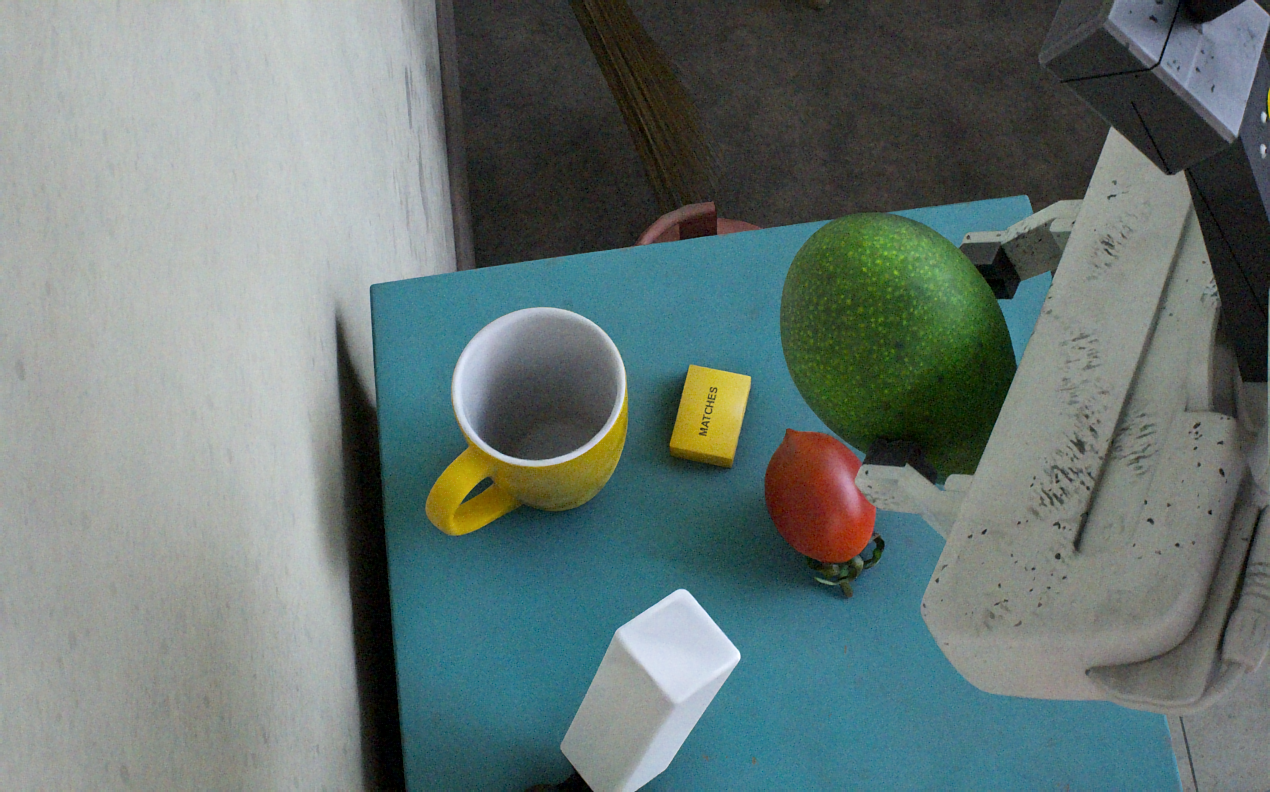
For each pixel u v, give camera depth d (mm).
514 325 761
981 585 374
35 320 414
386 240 1167
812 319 435
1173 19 294
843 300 428
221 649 557
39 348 414
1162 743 749
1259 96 310
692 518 818
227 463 607
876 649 781
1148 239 417
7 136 406
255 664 603
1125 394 386
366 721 814
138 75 545
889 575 798
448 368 865
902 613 788
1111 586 350
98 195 484
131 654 455
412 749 771
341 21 1072
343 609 801
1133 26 288
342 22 1076
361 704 808
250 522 631
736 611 794
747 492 823
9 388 388
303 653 691
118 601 451
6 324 391
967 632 368
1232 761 1564
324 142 941
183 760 488
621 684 637
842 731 763
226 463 606
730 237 891
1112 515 367
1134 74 292
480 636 796
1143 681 344
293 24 879
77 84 473
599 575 807
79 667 409
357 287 999
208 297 612
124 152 518
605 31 1581
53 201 440
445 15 1912
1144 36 288
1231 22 303
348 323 945
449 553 817
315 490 775
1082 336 408
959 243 882
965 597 374
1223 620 342
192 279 591
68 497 421
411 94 1474
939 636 375
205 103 645
